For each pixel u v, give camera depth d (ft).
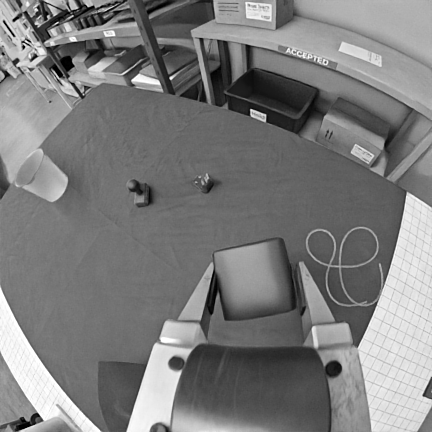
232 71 3.807
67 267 1.821
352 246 1.566
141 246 1.808
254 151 2.043
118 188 2.094
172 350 0.225
